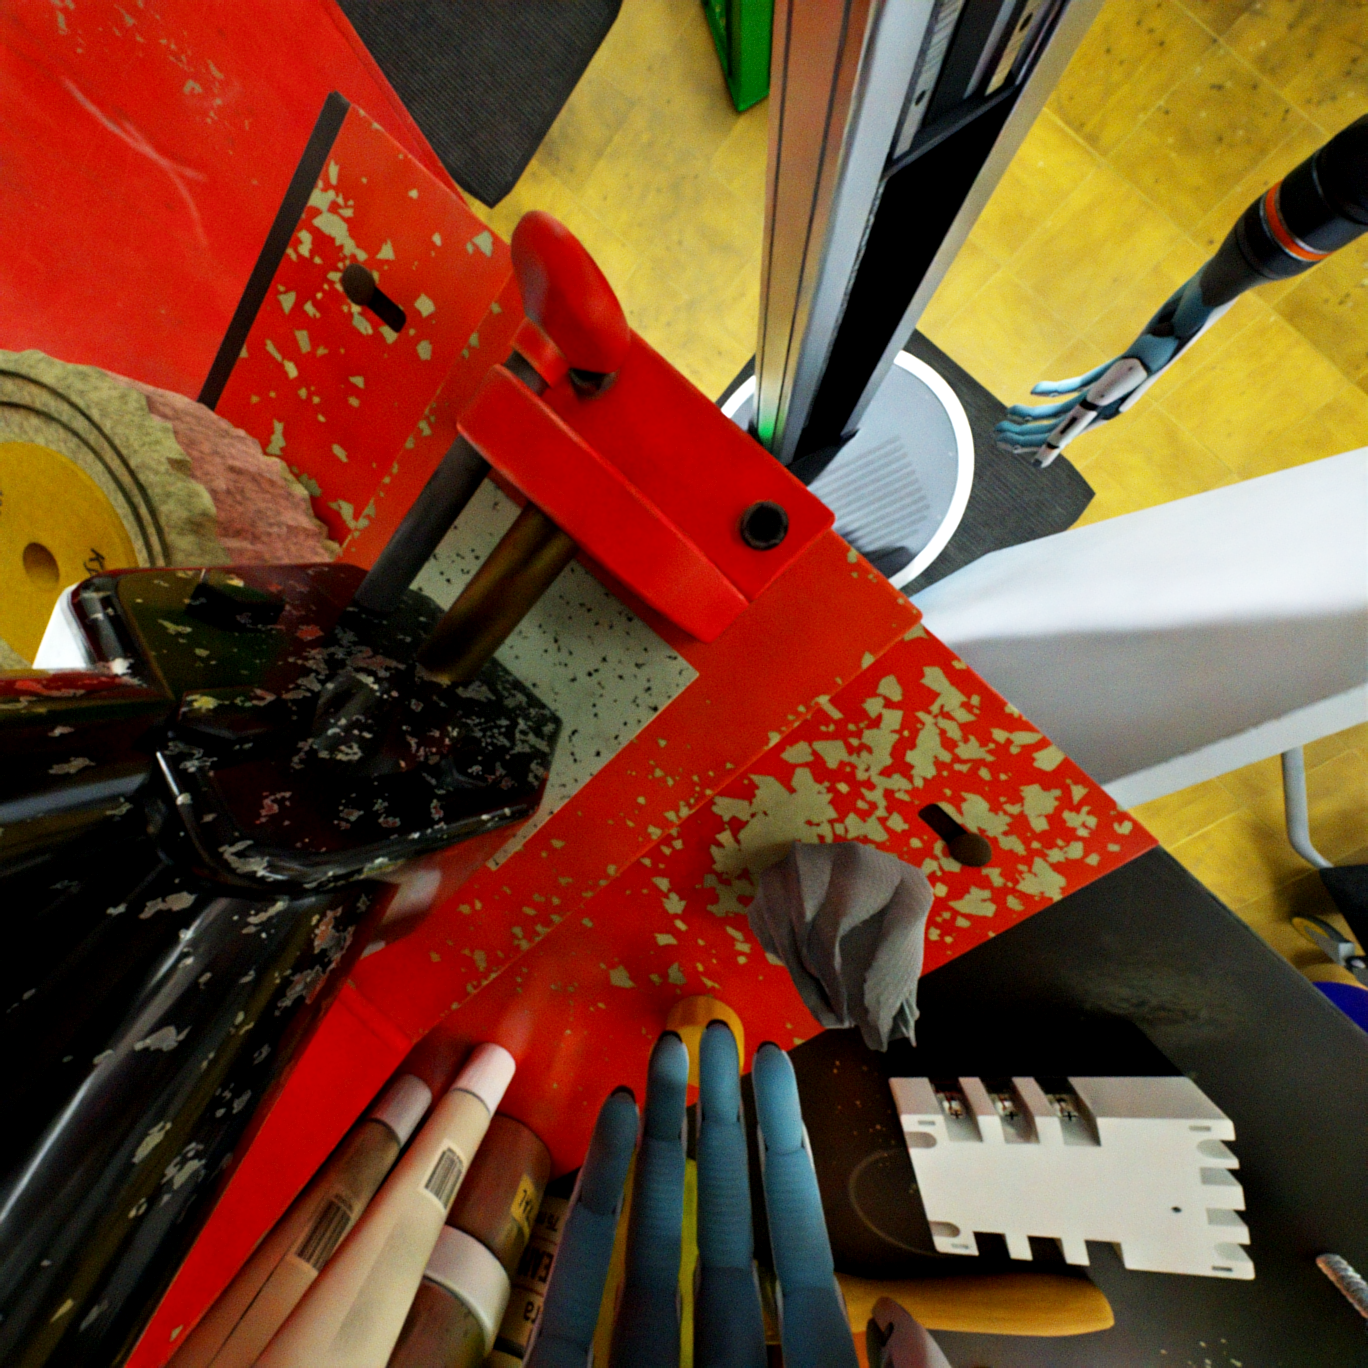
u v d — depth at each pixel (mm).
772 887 135
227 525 119
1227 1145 140
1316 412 710
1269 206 211
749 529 81
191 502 113
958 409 592
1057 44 197
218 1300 139
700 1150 103
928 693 124
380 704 60
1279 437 725
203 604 56
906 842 134
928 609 601
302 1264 147
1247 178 673
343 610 75
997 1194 129
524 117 853
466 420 63
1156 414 751
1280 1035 130
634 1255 86
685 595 68
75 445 114
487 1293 150
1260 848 851
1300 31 632
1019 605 397
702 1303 83
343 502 150
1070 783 121
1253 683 162
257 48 370
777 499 81
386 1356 115
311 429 147
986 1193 130
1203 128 671
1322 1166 136
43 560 129
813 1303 80
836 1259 184
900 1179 169
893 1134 166
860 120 192
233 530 121
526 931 131
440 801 58
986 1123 125
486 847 69
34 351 111
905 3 158
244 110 388
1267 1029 131
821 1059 166
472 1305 146
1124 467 775
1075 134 702
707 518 84
